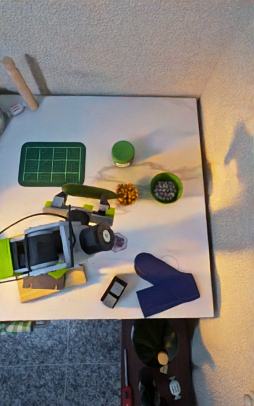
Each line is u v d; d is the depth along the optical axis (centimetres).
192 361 110.8
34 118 93.9
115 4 63.7
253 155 60.0
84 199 86.9
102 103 96.4
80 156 90.5
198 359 102.2
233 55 70.9
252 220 60.4
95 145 92.0
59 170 88.9
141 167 90.4
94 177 88.9
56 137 92.3
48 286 77.0
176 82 92.5
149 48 77.1
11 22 68.7
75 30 70.9
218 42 75.1
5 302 78.0
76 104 96.0
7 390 148.9
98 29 70.6
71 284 78.2
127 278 80.9
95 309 78.3
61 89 96.1
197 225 85.9
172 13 66.1
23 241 43.0
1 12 66.1
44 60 81.7
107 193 65.7
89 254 48.0
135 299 79.4
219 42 75.1
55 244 44.4
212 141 87.2
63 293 79.1
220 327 79.7
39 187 87.4
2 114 90.4
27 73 87.6
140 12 65.8
